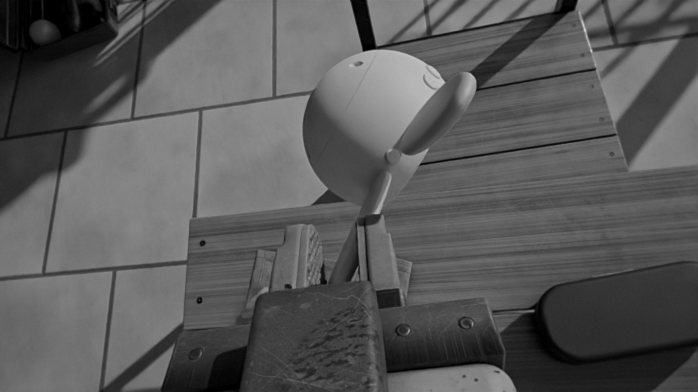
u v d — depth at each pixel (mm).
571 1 828
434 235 494
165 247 1363
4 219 1514
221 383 126
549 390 428
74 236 1439
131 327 1306
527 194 487
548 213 477
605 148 752
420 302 475
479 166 785
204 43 1575
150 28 1646
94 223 1439
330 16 1503
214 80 1517
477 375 115
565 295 415
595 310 405
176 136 1479
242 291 517
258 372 101
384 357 116
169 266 1342
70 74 1655
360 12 822
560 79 804
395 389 115
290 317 112
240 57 1525
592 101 781
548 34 835
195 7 1634
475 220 490
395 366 122
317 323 109
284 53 1494
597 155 751
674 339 382
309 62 1464
